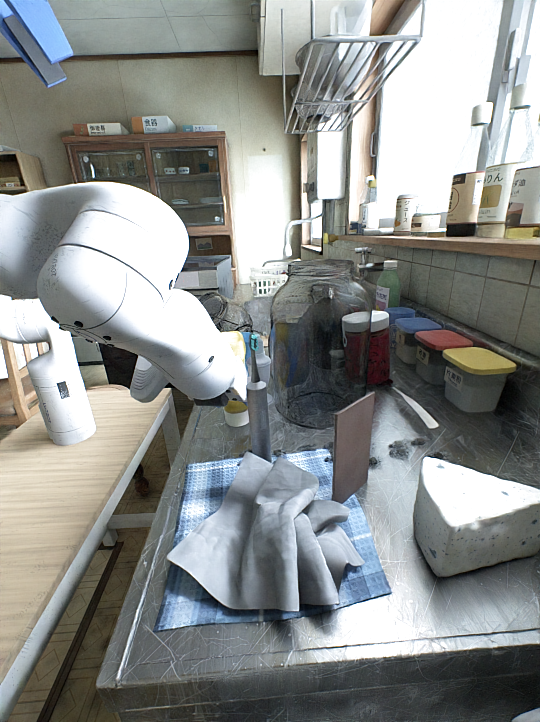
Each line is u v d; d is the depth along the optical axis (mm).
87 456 702
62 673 869
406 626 250
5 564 474
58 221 214
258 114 2670
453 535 259
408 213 948
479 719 268
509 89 657
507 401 521
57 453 716
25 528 532
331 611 263
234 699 237
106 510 595
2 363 1415
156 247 199
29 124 2617
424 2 625
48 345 1740
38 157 2703
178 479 407
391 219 1222
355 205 1429
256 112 2665
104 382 2617
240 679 228
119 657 237
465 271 647
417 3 950
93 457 698
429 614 257
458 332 640
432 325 694
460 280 665
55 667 882
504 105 675
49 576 454
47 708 806
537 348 489
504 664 238
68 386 709
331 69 834
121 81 2545
